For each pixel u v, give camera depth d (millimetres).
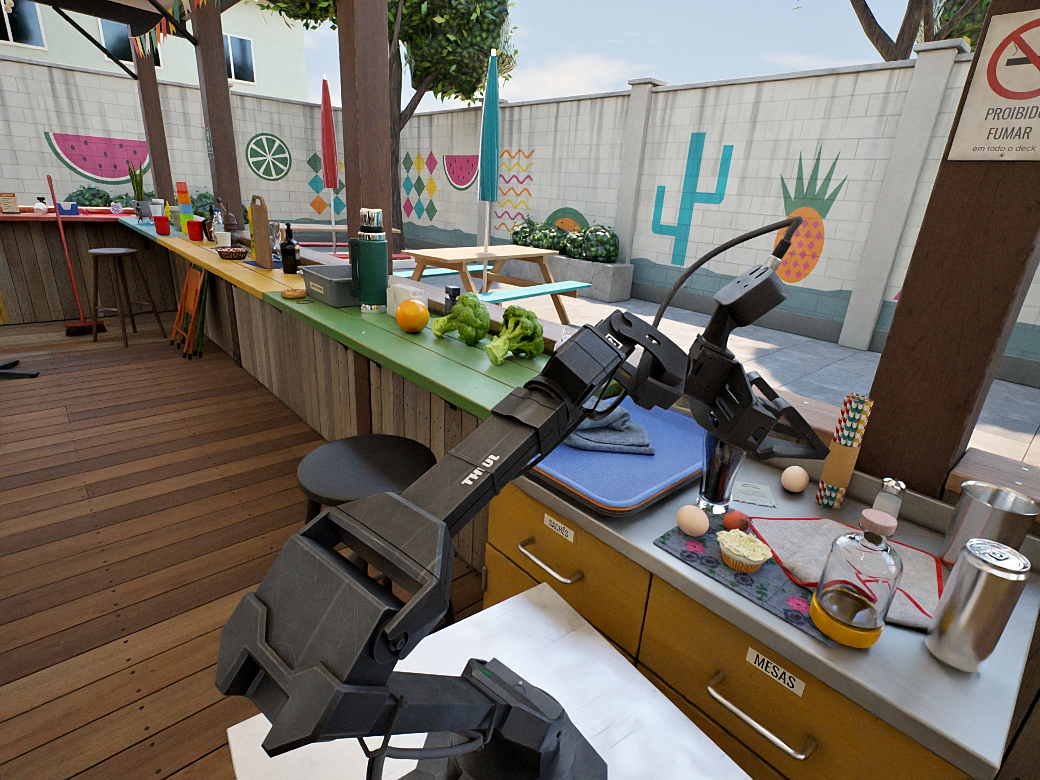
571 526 897
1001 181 750
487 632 760
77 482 2444
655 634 802
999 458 907
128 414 3144
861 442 946
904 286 857
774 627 646
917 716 543
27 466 2546
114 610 1755
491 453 364
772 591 703
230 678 283
